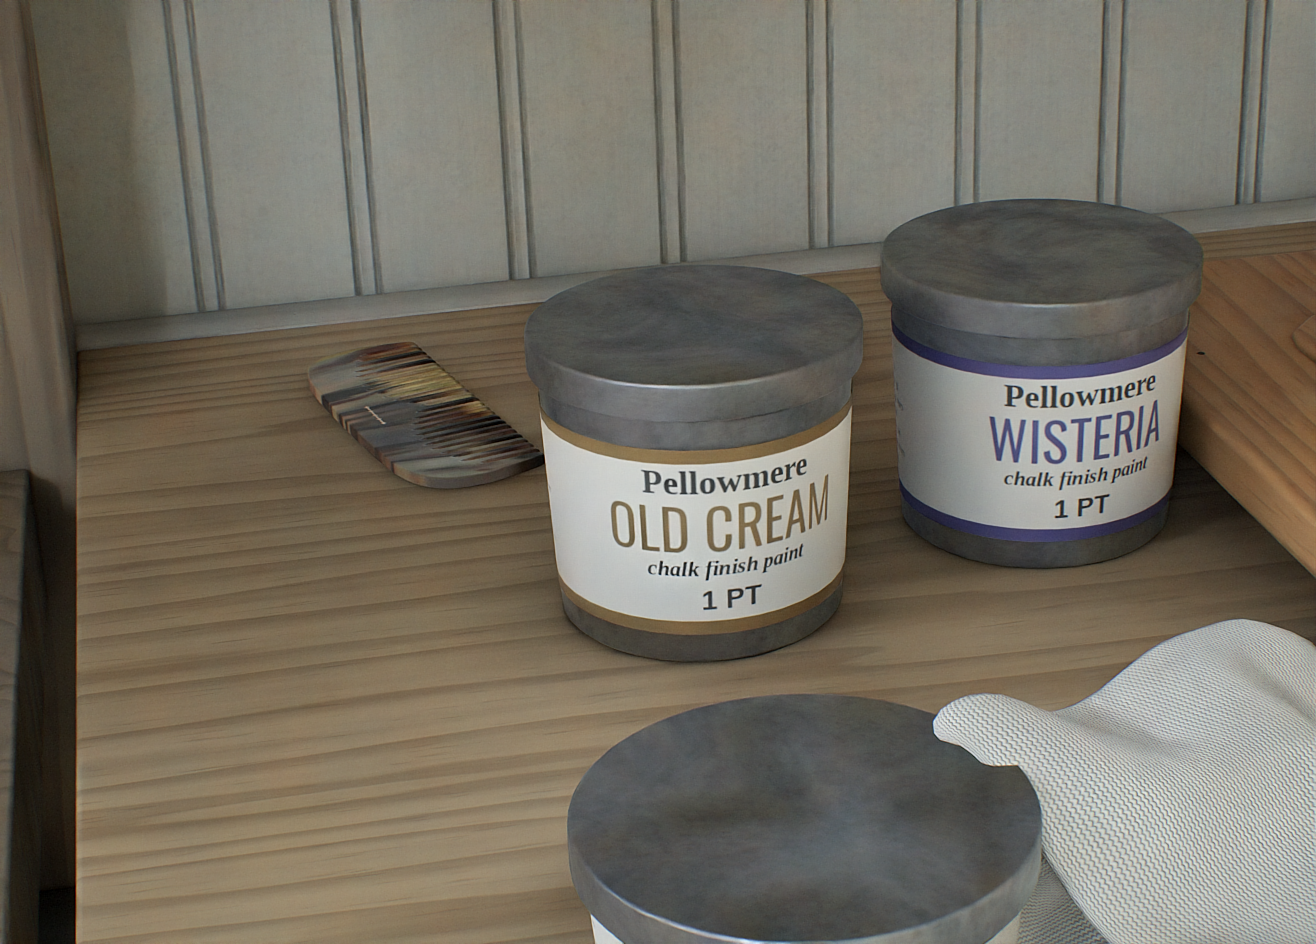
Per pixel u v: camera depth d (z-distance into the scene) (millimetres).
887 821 565
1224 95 1102
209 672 742
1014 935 565
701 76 1050
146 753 701
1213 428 787
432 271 1059
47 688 972
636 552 724
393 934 618
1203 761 595
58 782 988
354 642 756
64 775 987
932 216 815
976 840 557
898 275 769
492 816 665
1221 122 1107
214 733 710
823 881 545
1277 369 824
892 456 865
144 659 751
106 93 1003
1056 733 594
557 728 706
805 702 615
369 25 1014
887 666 732
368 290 1057
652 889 544
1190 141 1107
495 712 715
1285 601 759
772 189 1076
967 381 763
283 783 684
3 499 910
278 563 807
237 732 710
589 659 742
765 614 733
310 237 1043
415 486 857
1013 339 751
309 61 1015
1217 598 763
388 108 1029
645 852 557
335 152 1031
